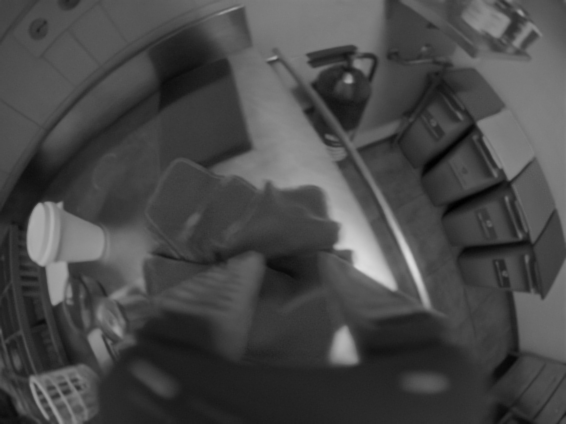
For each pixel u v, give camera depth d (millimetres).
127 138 314
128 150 307
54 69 155
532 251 435
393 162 1174
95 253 252
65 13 89
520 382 441
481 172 634
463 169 739
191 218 258
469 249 967
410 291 1011
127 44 218
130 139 313
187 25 239
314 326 226
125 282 257
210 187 272
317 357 217
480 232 750
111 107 299
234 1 237
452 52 498
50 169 300
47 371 161
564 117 249
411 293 1008
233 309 85
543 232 417
